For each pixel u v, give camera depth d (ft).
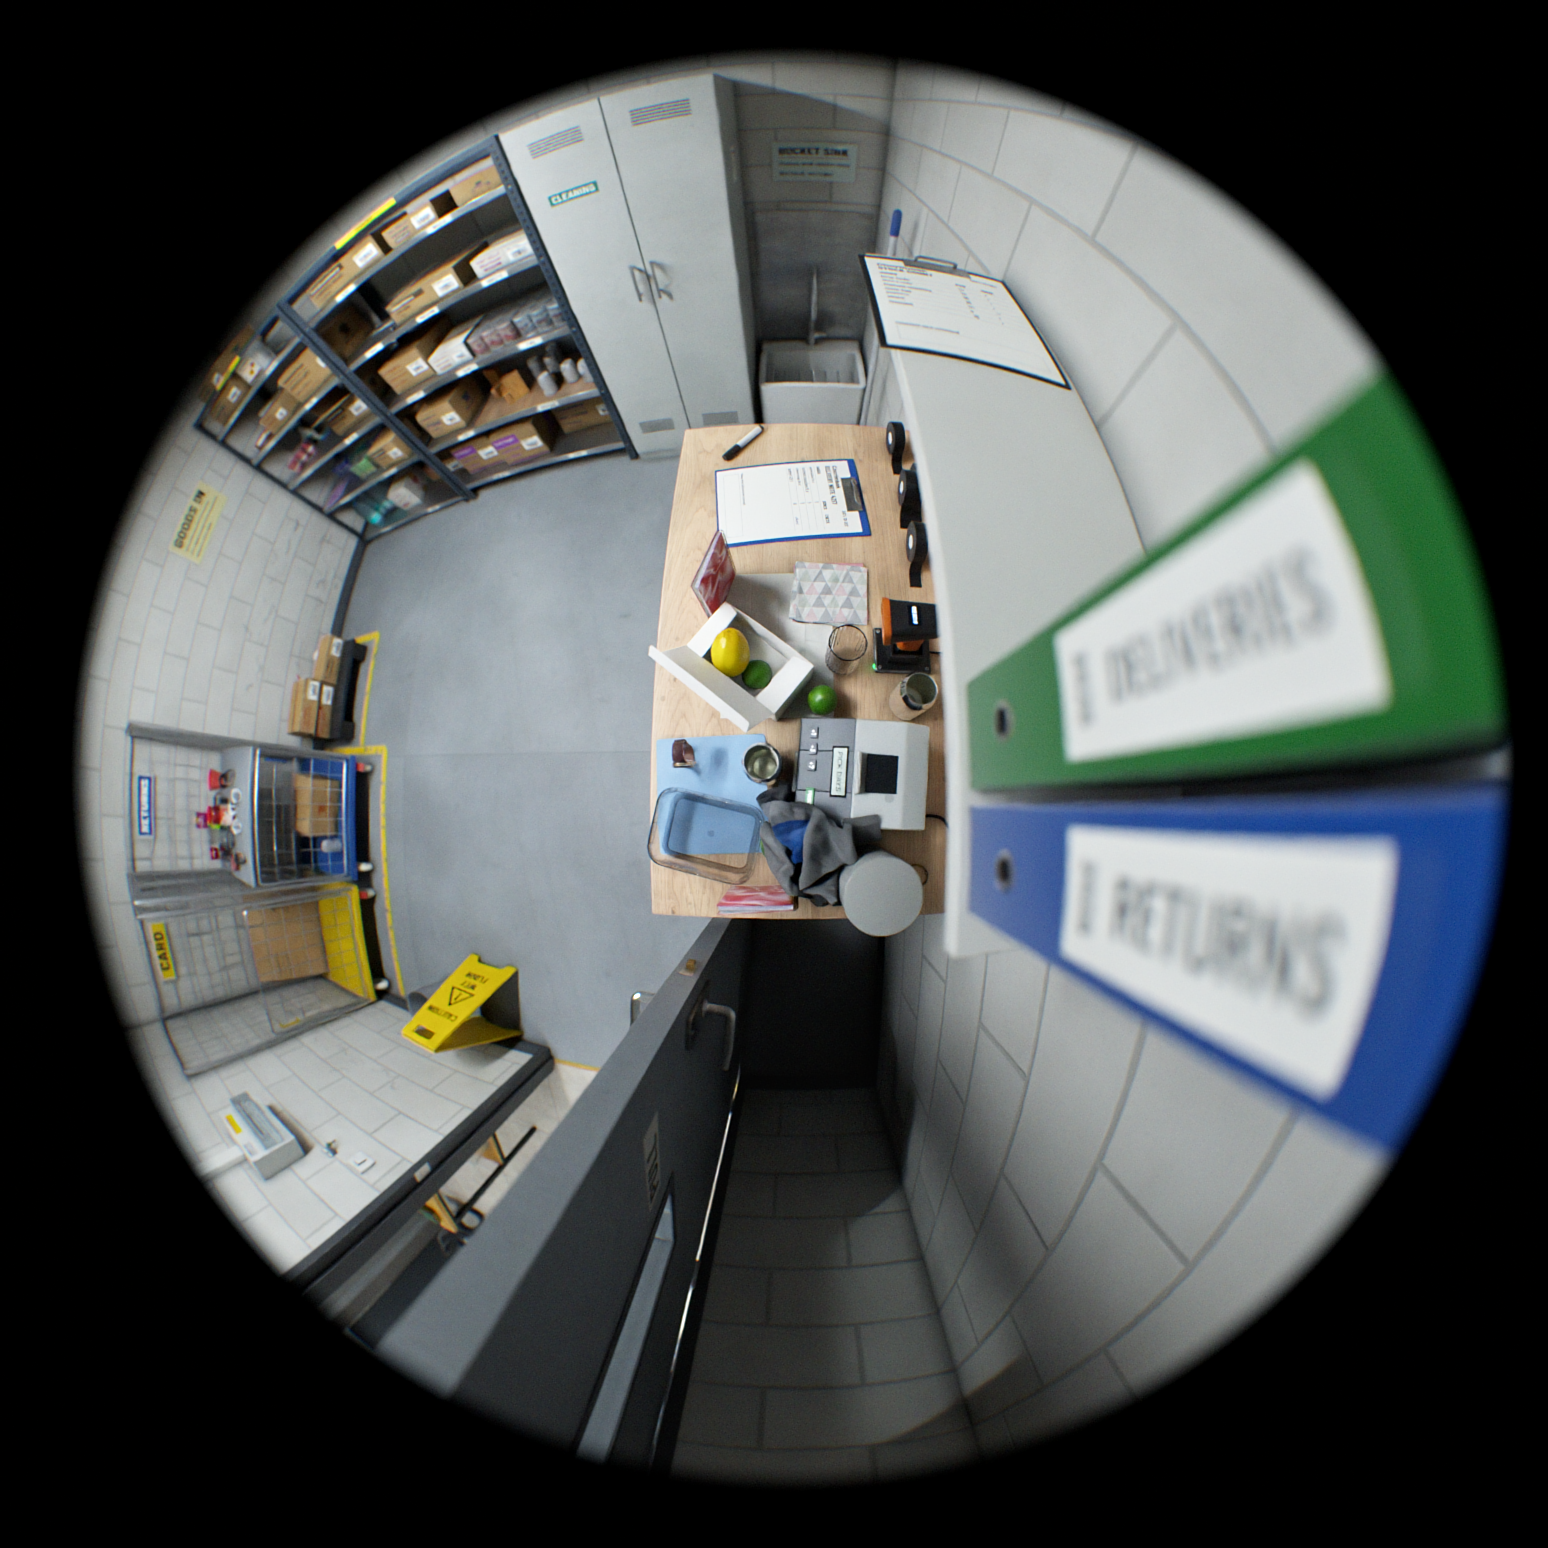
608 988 5.397
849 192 1.945
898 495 2.732
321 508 4.293
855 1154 3.596
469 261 1.546
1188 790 0.887
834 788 2.228
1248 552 0.194
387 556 6.001
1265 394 0.292
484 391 4.397
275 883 3.158
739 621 2.654
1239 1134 0.390
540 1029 5.343
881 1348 1.057
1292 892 0.169
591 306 2.760
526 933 5.458
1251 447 0.425
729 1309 1.507
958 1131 2.138
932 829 2.596
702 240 2.117
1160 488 0.810
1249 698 0.223
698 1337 1.167
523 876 5.519
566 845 5.547
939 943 3.064
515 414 4.328
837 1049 5.310
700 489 2.783
